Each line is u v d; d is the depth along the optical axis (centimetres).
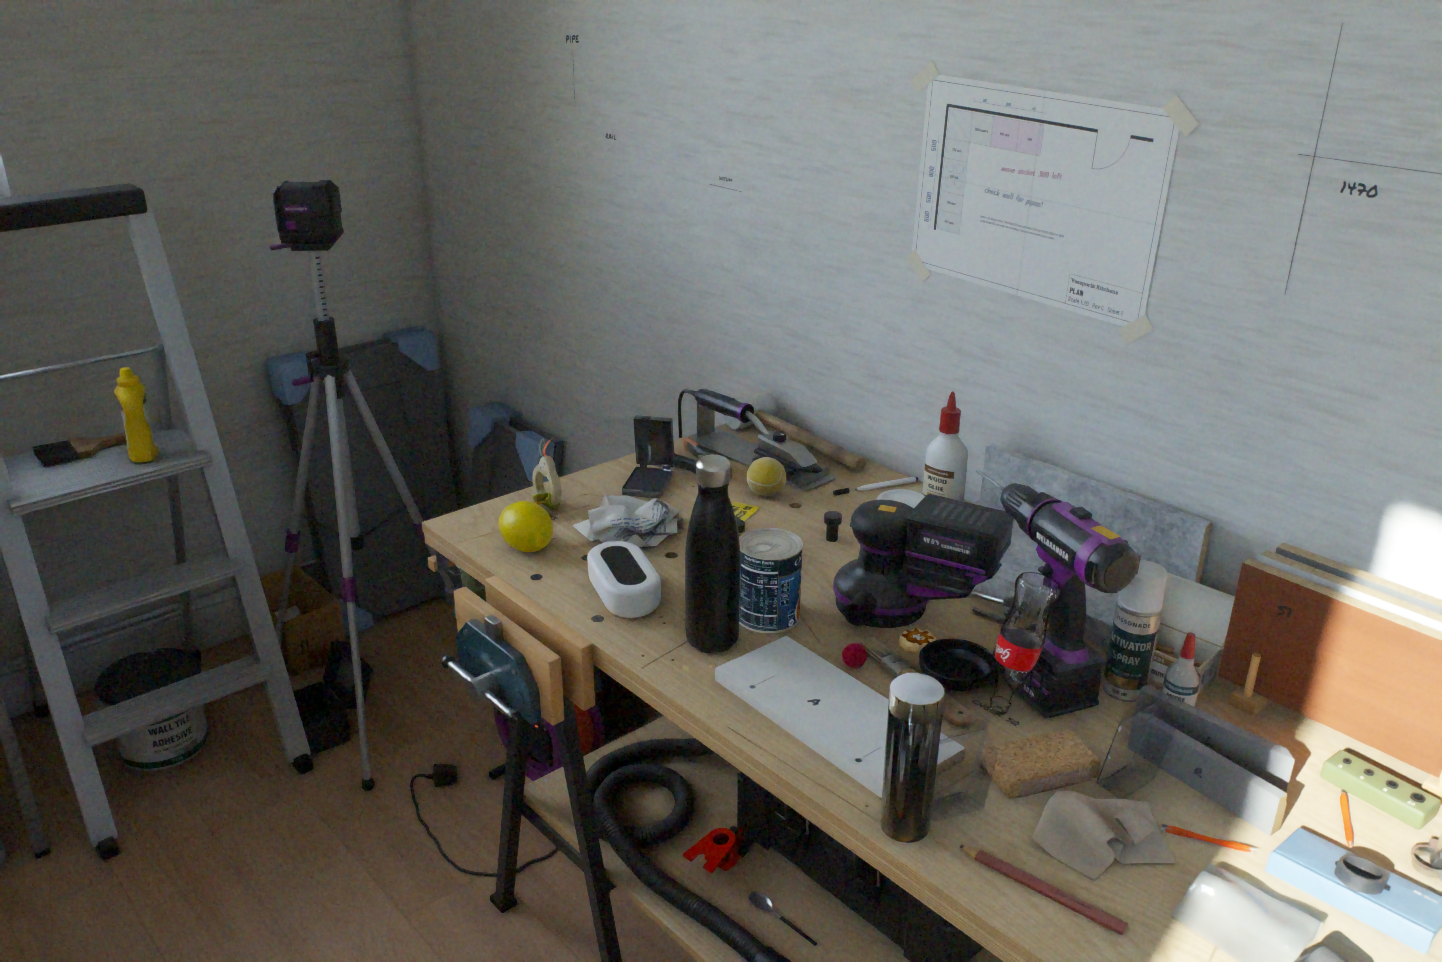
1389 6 132.6
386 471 316.6
